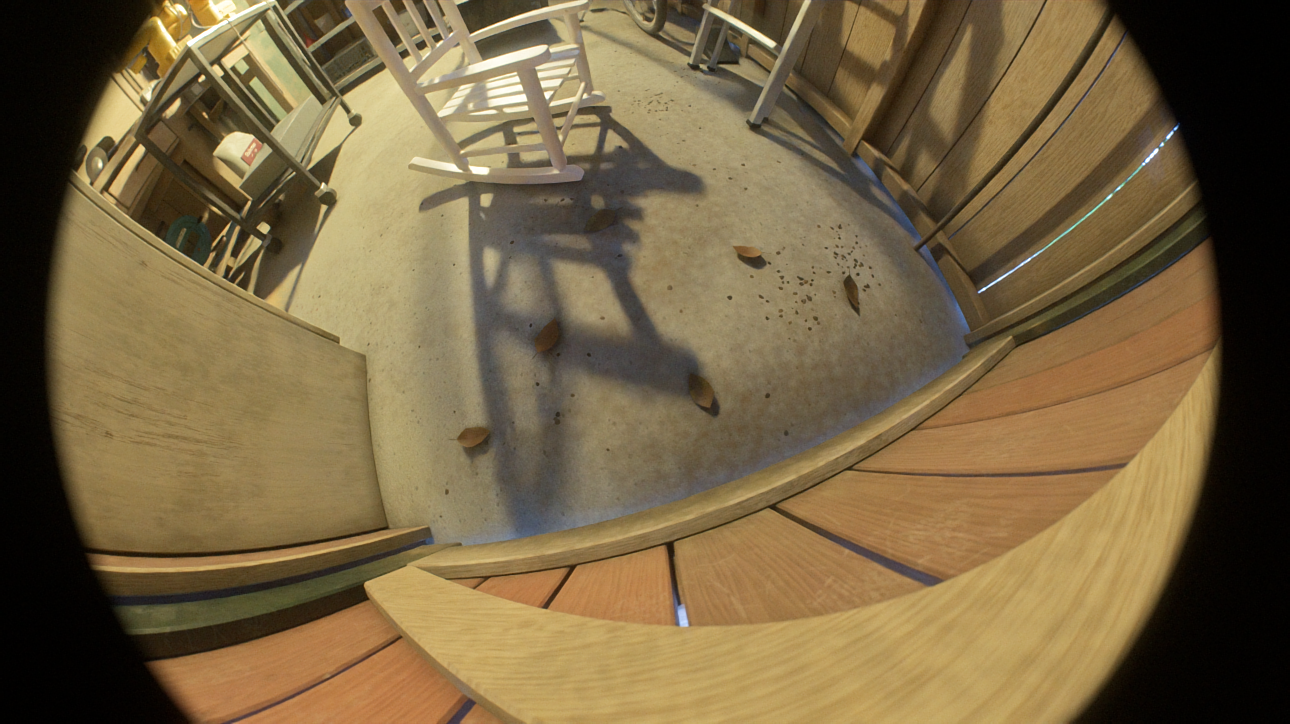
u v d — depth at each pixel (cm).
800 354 53.8
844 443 34.2
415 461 51.9
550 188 69.0
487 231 66.5
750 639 8.4
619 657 9.4
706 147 70.6
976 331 47.3
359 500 43.4
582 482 49.7
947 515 11.5
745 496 30.7
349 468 44.3
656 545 29.7
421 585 21.6
